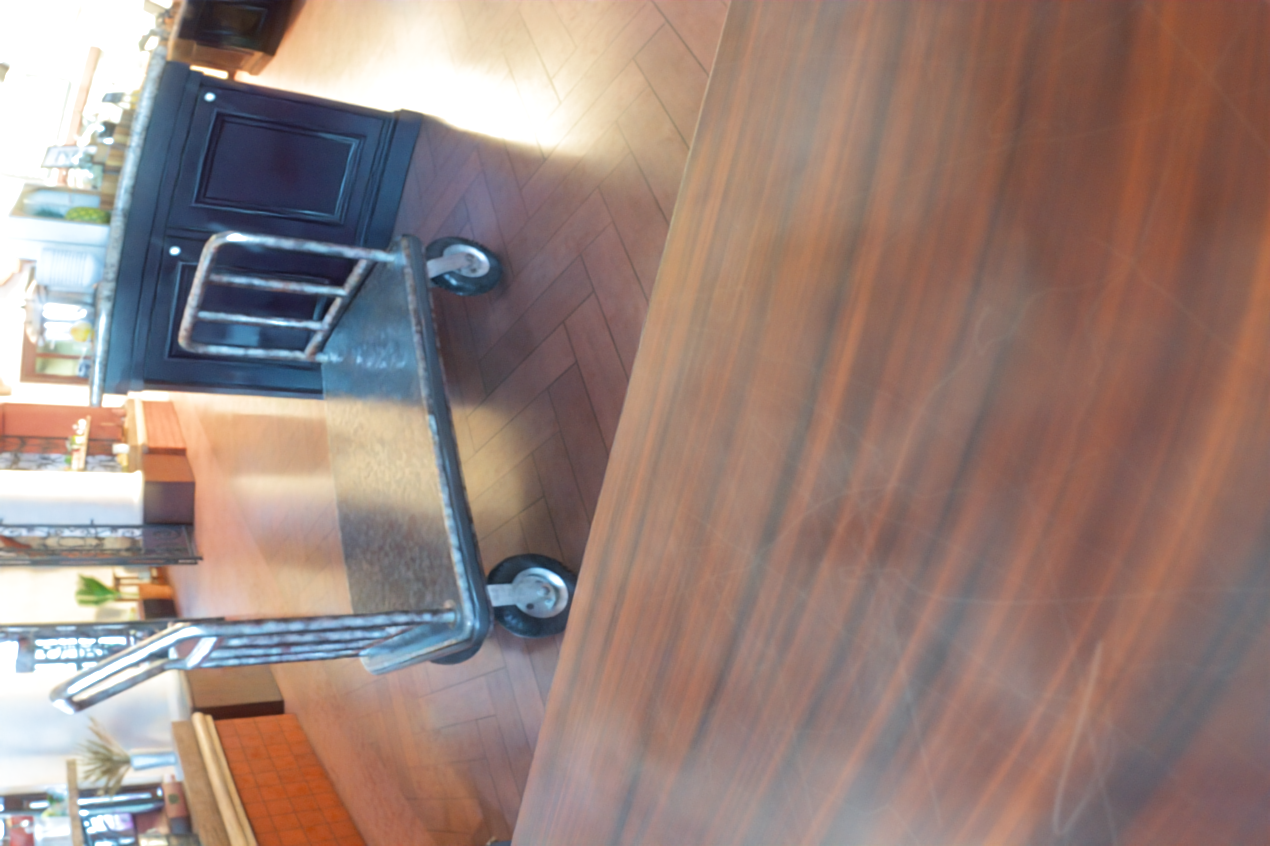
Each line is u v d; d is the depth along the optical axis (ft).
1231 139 0.257
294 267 8.022
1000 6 0.339
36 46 24.232
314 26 14.852
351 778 9.063
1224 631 0.257
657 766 0.528
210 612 19.390
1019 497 0.337
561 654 0.635
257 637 4.106
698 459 0.516
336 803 9.403
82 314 6.989
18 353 28.652
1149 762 0.271
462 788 6.387
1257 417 0.254
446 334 6.957
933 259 0.379
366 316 5.882
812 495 0.437
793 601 0.443
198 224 7.272
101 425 30.112
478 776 6.134
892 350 0.399
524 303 5.826
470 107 7.038
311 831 8.697
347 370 6.181
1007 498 0.342
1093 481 0.309
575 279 5.277
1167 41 0.273
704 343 0.517
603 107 5.148
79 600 27.050
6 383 28.720
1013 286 0.343
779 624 0.450
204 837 7.976
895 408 0.396
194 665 4.589
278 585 12.176
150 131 6.578
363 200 8.211
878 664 0.391
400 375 5.162
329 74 12.548
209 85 6.779
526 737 5.507
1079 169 0.314
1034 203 0.333
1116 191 0.300
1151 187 0.287
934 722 0.360
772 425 0.465
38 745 10.200
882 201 0.405
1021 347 0.340
